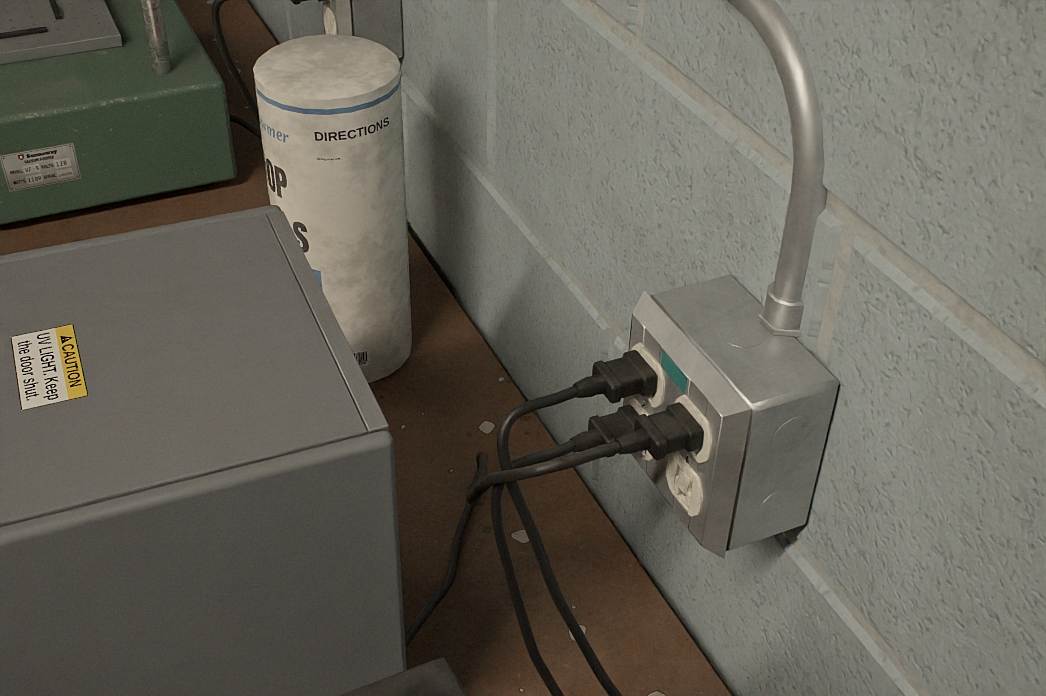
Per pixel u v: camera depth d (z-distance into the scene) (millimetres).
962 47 469
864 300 564
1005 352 494
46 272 652
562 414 955
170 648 579
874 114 526
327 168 873
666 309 637
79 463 539
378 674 653
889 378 562
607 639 806
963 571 546
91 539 521
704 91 655
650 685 778
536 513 894
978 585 539
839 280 585
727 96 628
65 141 1132
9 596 522
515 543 871
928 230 512
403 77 1129
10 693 556
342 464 553
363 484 565
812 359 607
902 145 514
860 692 651
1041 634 509
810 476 631
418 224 1186
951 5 469
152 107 1149
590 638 806
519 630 810
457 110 1005
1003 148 462
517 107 887
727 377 595
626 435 596
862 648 639
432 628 810
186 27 1259
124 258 664
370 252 928
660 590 863
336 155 867
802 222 584
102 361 595
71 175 1154
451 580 830
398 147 905
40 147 1126
